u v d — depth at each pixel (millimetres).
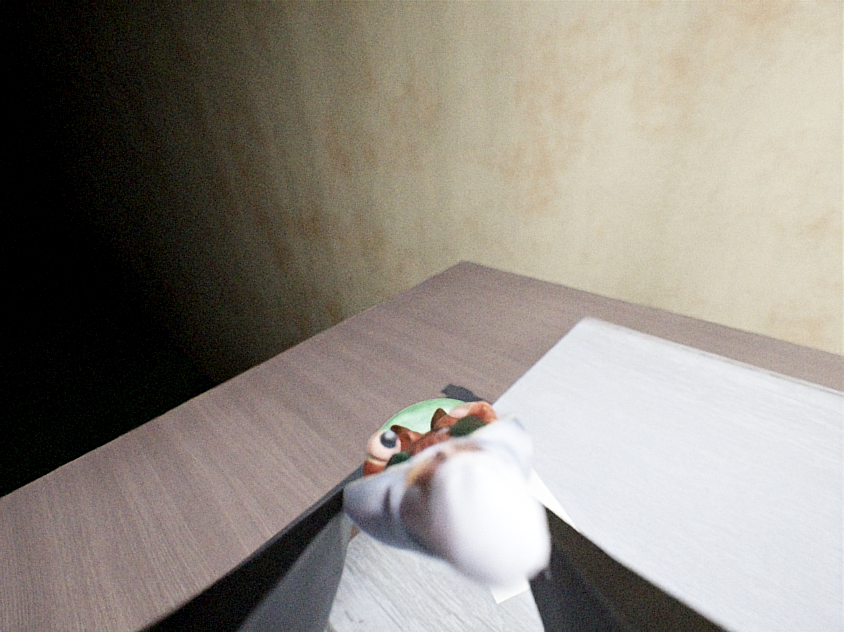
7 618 263
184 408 438
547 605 87
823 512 279
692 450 333
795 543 263
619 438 350
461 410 113
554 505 299
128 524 317
